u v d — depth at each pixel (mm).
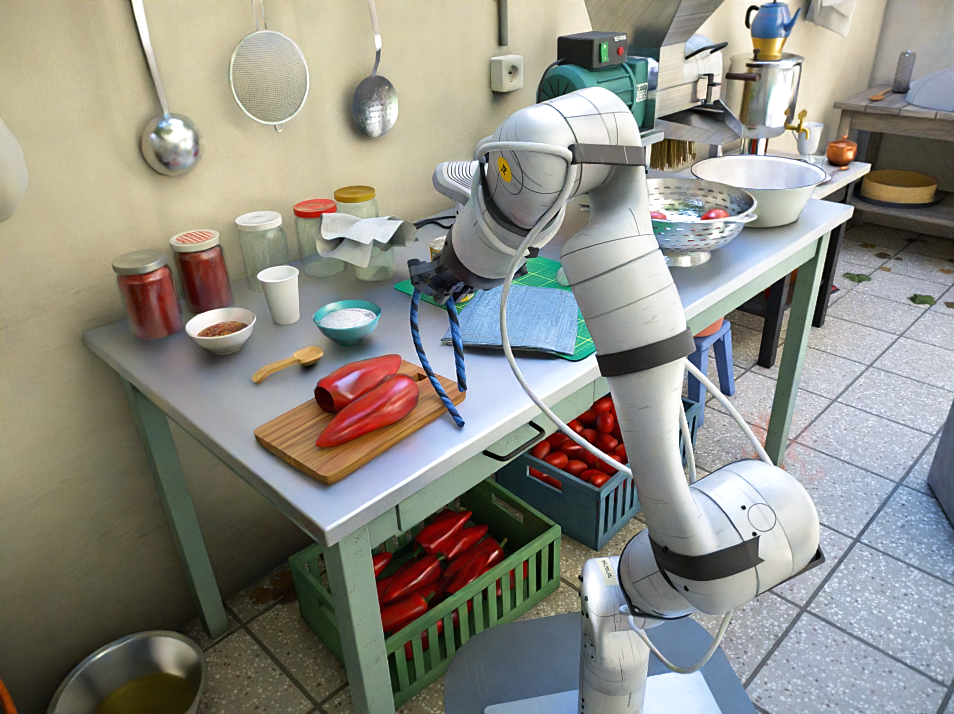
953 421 1864
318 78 1468
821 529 1870
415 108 1664
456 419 987
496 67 1772
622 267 502
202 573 1556
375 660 1020
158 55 1242
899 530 1856
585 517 1807
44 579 1403
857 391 2423
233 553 1711
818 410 2335
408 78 1624
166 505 1457
